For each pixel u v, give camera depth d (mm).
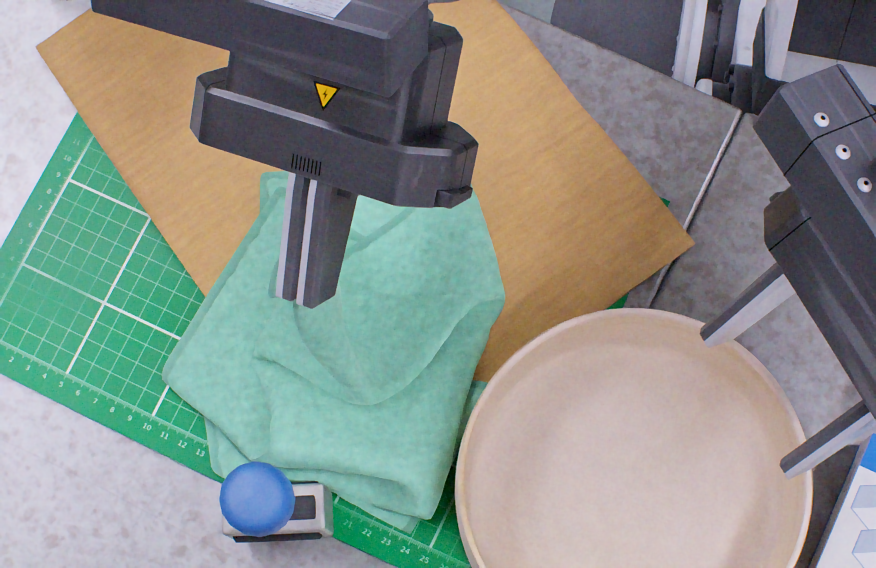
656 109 787
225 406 737
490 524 717
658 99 788
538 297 751
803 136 499
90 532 736
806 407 738
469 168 620
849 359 585
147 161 782
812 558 711
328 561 727
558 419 730
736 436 727
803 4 991
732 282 758
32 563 733
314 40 511
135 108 791
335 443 709
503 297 743
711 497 719
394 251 757
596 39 1546
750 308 629
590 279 753
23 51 814
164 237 765
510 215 762
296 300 650
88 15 810
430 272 747
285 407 715
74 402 752
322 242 635
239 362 747
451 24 794
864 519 690
